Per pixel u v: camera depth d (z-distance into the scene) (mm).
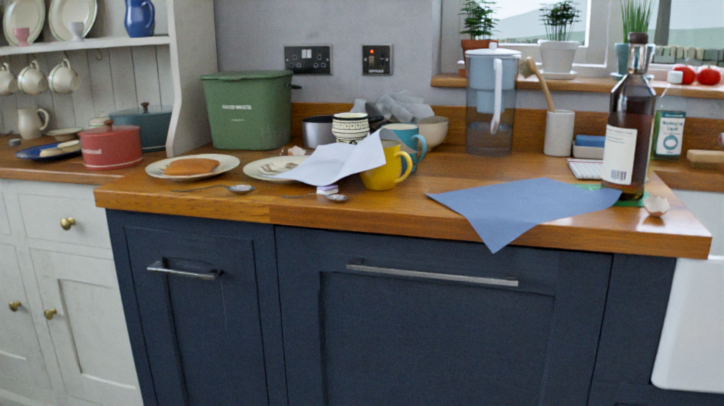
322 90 1513
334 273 1006
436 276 901
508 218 855
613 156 915
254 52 1534
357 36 1439
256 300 1065
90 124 1609
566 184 1035
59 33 1602
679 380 856
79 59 1667
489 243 839
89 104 1709
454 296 953
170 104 1622
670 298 836
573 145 1268
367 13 1412
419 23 1384
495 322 946
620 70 1339
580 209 896
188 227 1056
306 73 1501
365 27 1425
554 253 869
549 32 1385
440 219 880
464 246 909
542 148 1370
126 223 1099
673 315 832
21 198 1365
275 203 957
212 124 1385
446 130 1320
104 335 1444
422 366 1017
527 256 884
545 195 974
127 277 1146
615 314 871
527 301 917
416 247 934
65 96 1728
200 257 1071
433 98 1435
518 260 890
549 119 1268
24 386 1632
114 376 1487
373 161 974
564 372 929
